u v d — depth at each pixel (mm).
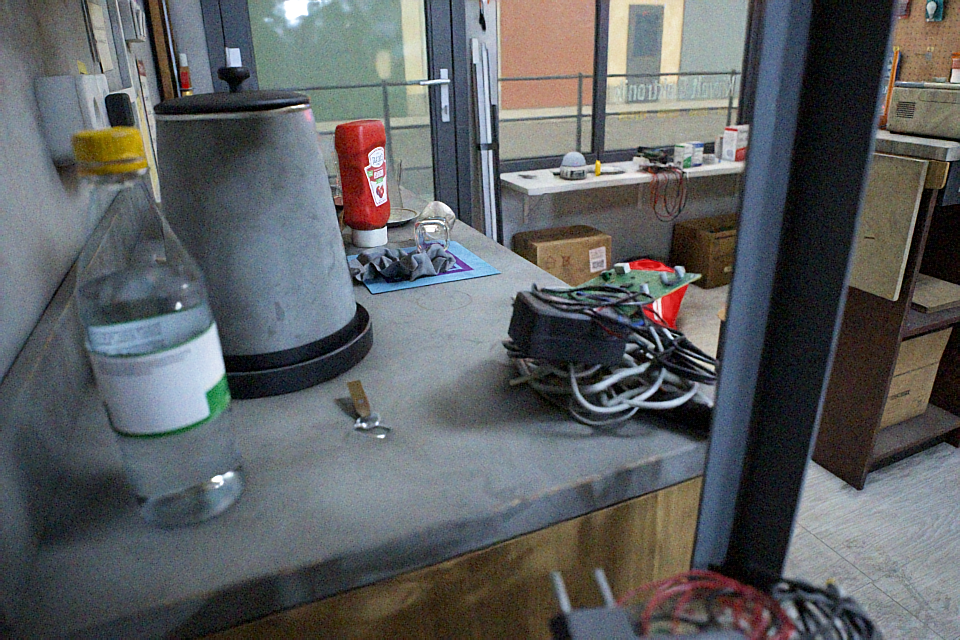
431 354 555
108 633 294
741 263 288
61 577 317
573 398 461
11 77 504
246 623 325
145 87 1680
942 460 1840
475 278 740
